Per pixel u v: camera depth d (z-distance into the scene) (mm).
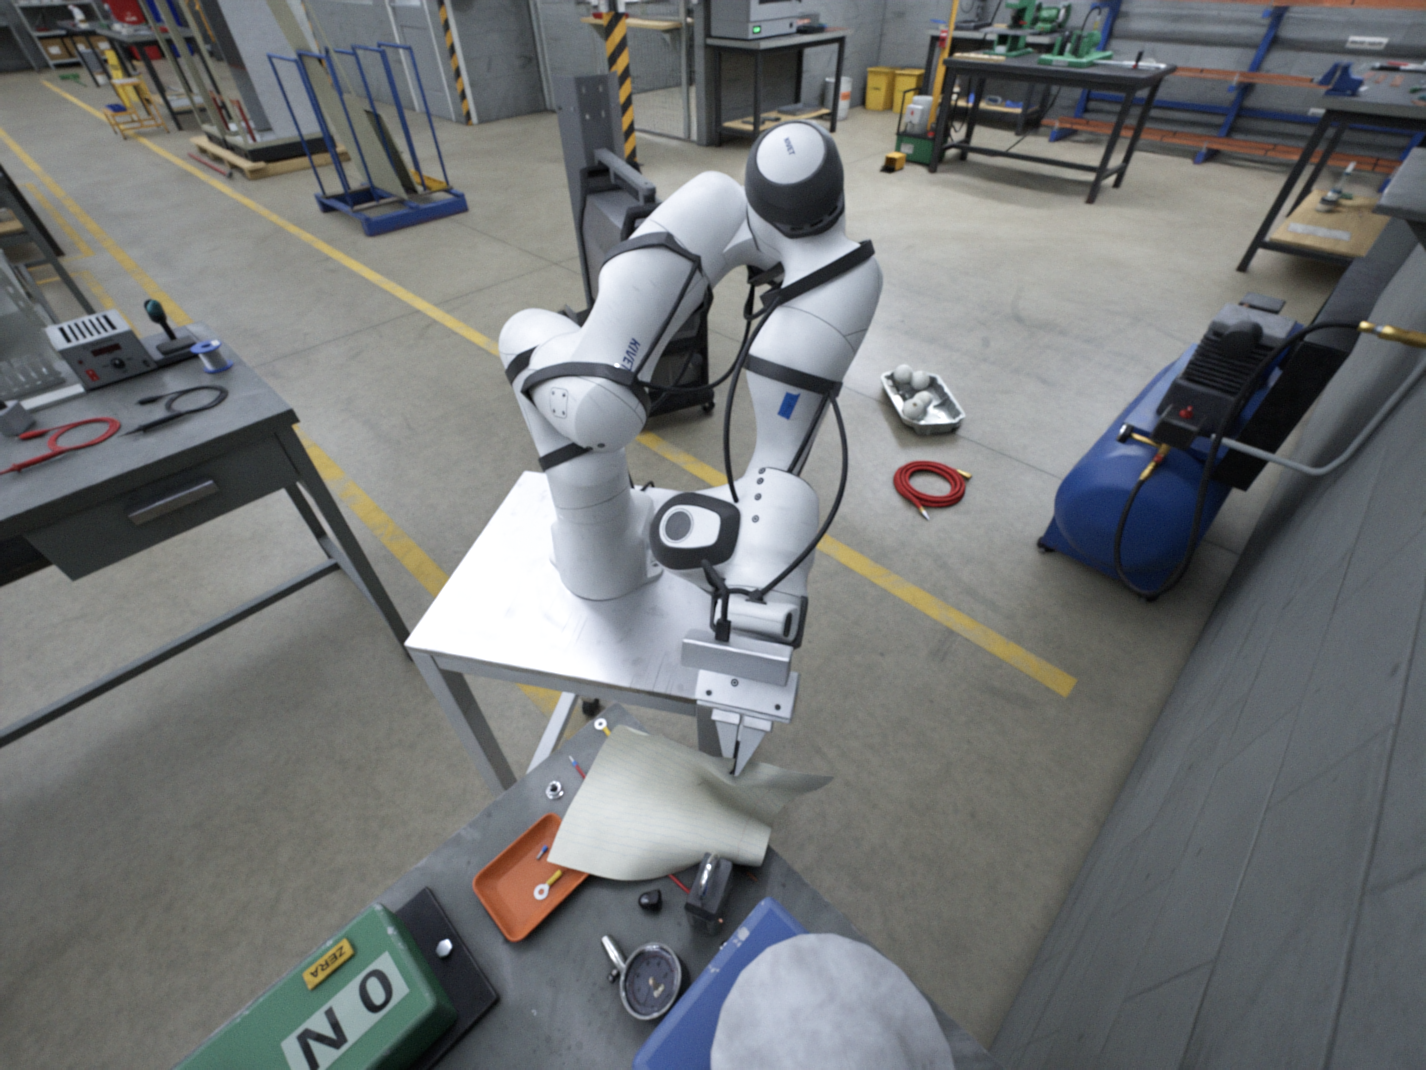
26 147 6721
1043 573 2054
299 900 1385
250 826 1503
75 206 5149
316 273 4022
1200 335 3230
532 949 579
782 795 704
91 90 9366
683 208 700
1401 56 4853
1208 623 1851
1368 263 1689
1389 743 561
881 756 1606
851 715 1692
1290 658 960
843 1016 275
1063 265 3929
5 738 1525
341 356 3208
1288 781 703
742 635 609
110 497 1120
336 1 7823
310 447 2631
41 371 1321
